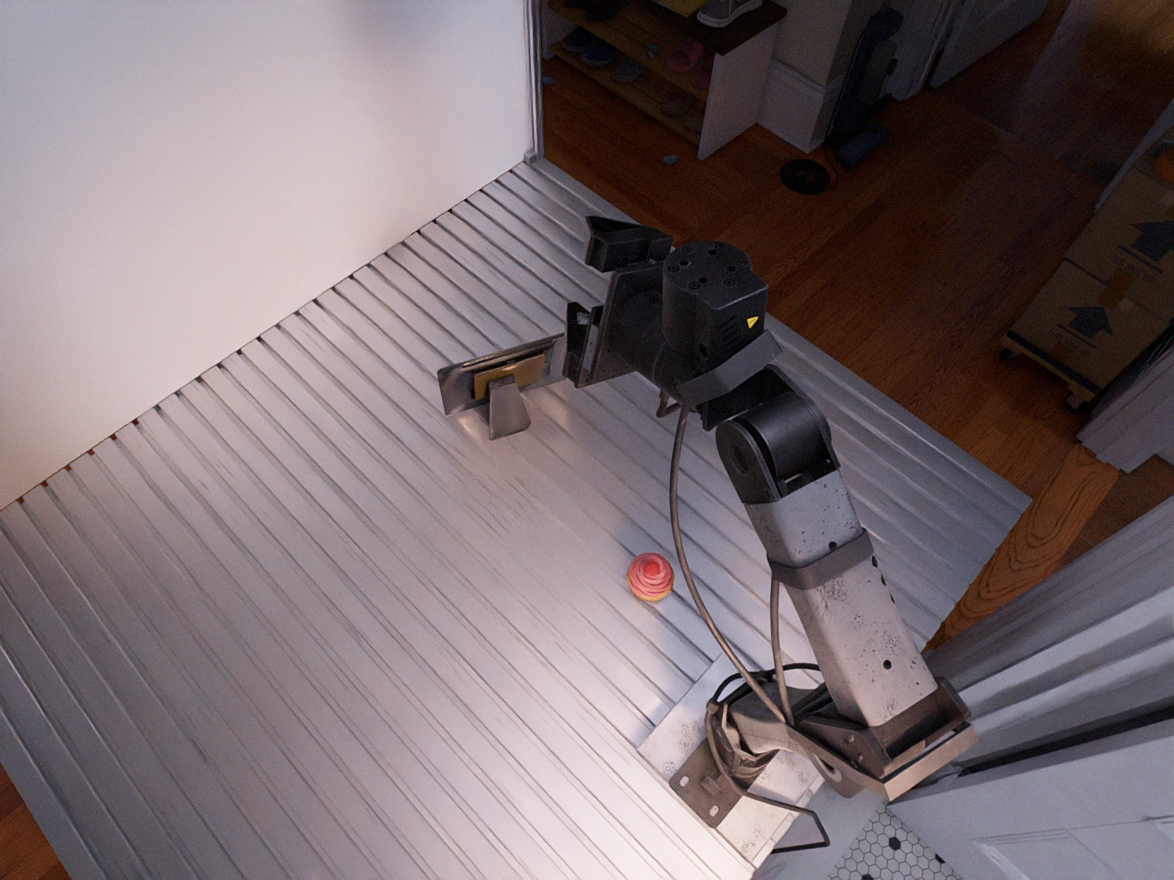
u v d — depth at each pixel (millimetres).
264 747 947
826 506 522
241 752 955
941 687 530
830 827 1725
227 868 880
